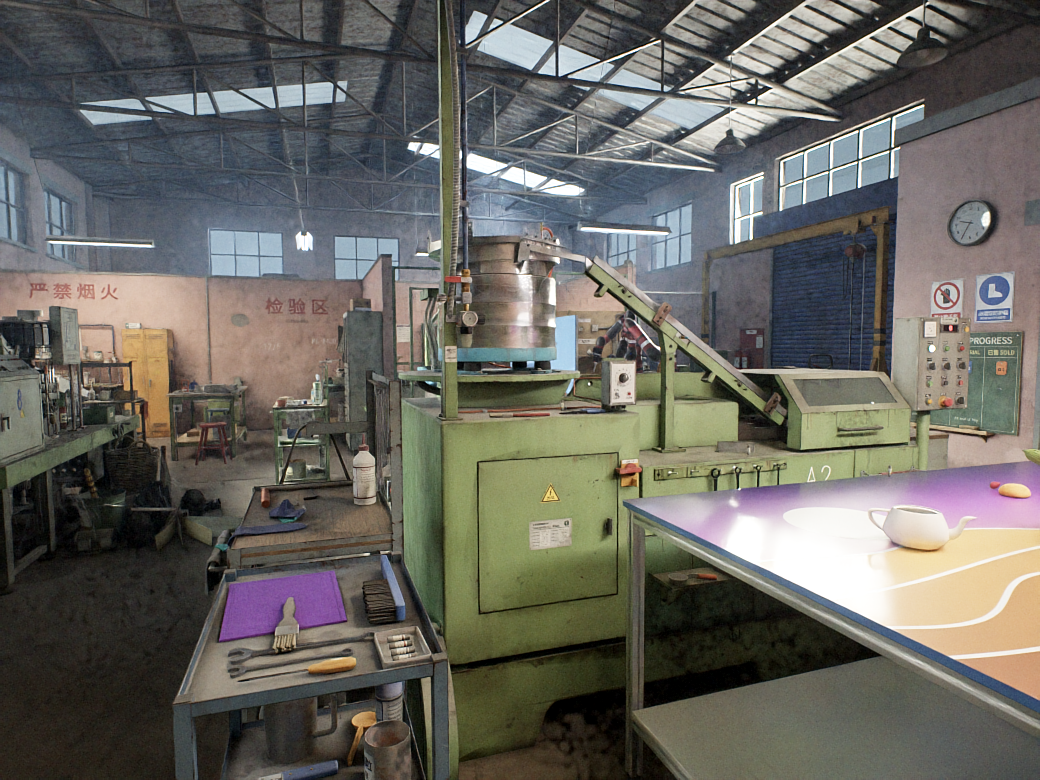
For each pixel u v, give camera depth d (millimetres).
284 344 10003
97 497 4159
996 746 1690
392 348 7595
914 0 7061
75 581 3538
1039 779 1561
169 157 13361
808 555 1362
